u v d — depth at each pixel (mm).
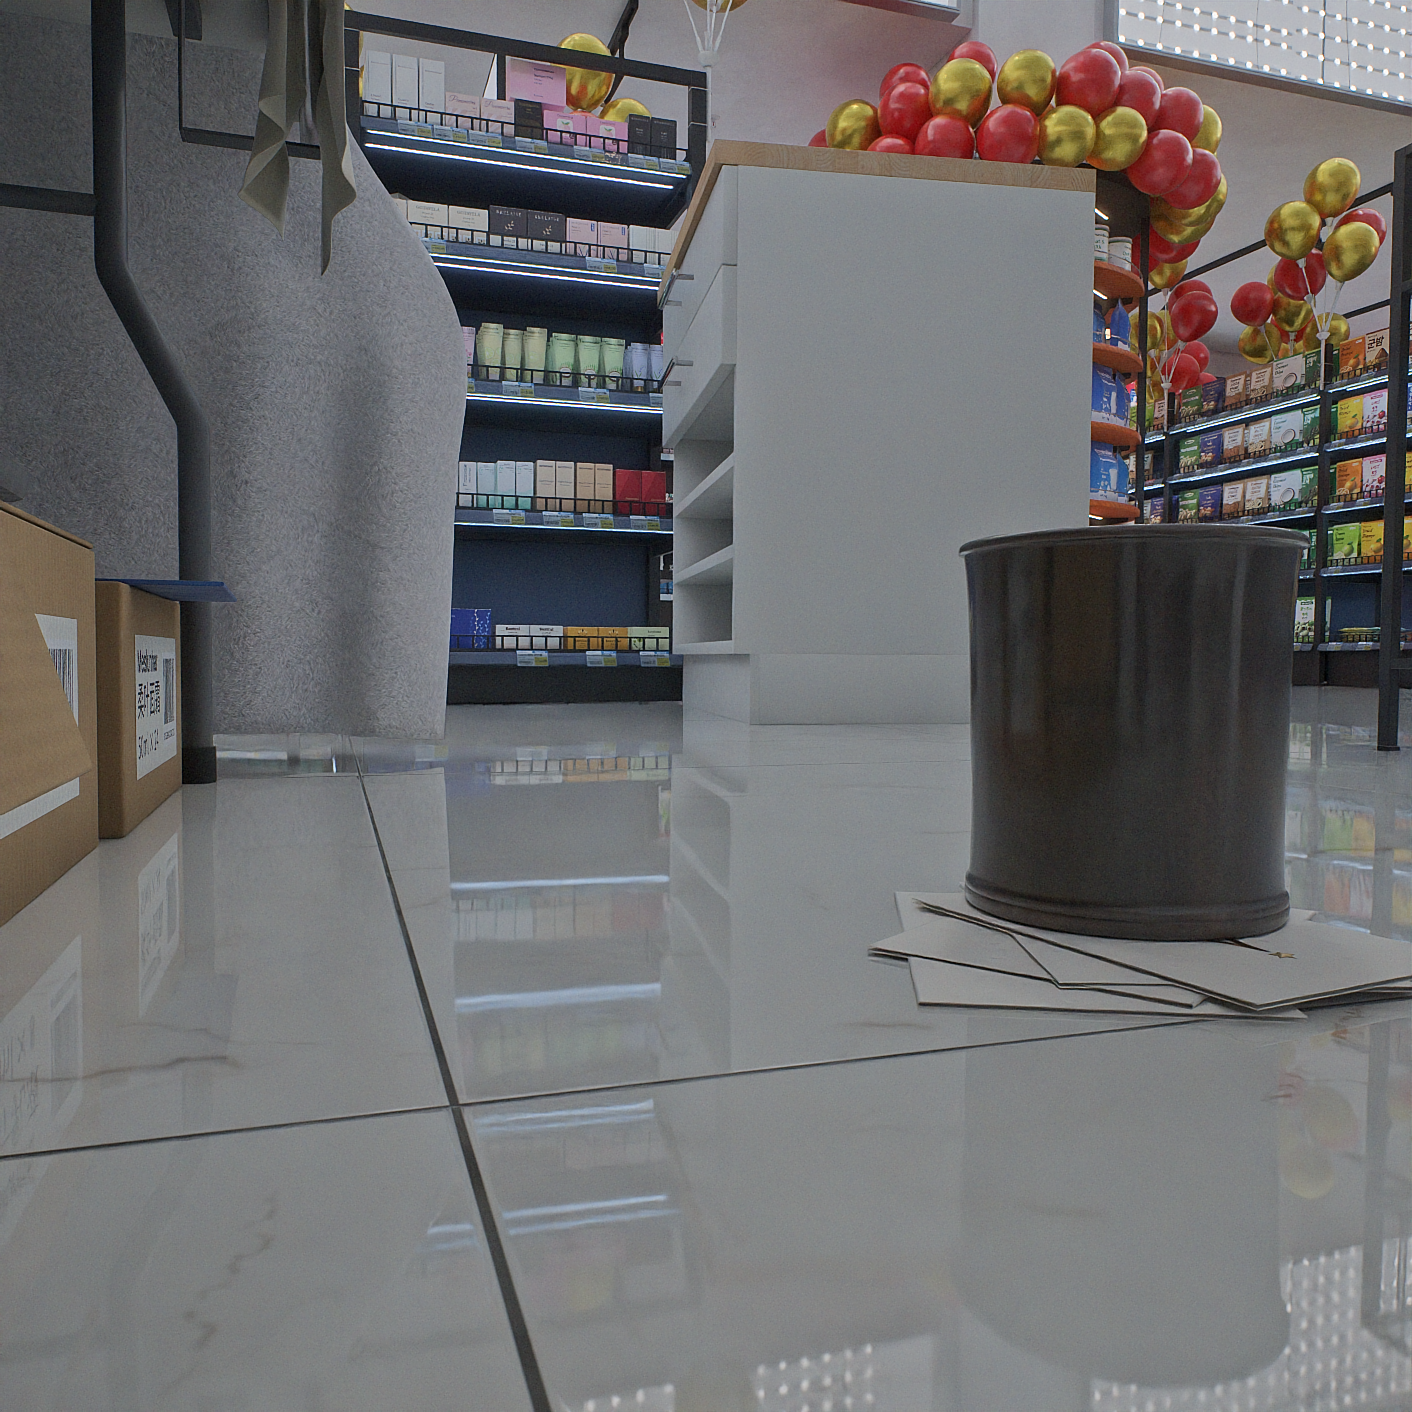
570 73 3879
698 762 1188
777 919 478
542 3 4621
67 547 573
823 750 1353
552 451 2955
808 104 5450
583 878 563
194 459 952
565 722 1892
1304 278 5112
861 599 1894
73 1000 360
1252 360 6311
